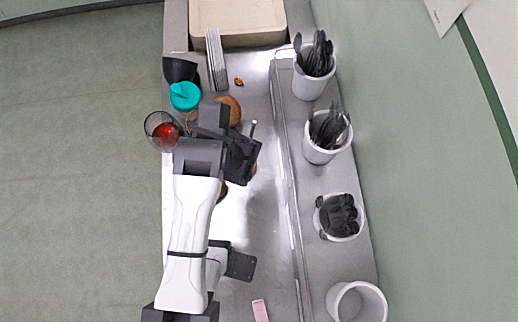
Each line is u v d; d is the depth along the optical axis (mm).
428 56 449
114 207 1680
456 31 378
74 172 1743
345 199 628
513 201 312
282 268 802
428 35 441
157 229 1645
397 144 580
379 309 592
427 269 502
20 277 1538
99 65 1988
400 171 577
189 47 1050
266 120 943
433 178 471
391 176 617
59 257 1583
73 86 1934
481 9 326
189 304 367
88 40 2058
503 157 323
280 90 808
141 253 1602
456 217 419
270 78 927
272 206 856
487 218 355
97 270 1567
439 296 467
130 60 2001
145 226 1650
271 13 1037
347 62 802
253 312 766
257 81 988
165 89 974
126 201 1693
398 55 539
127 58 2006
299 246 730
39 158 1768
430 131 468
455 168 414
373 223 730
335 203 749
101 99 1903
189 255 381
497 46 312
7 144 1795
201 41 1000
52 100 1899
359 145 776
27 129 1830
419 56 473
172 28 1056
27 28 2105
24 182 1717
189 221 395
